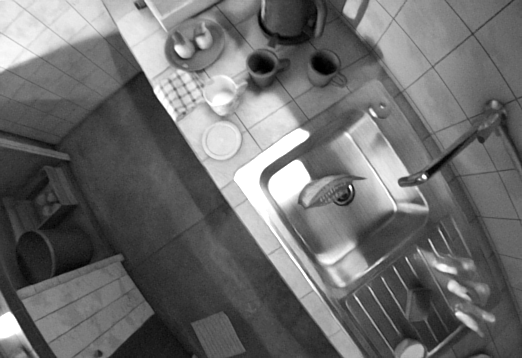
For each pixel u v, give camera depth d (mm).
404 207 790
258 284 1536
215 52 679
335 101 683
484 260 661
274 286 1535
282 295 1533
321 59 637
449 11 376
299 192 845
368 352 655
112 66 1360
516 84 342
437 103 577
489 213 606
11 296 658
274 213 670
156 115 1574
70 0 809
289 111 682
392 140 676
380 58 666
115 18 697
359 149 847
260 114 682
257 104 683
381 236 784
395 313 665
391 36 567
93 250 1465
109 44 1196
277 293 1533
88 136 1572
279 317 1528
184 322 1527
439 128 627
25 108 1104
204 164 678
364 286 669
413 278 669
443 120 593
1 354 612
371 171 846
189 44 649
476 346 654
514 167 425
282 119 681
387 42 595
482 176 565
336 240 839
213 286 1536
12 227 1227
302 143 694
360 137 797
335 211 842
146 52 691
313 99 683
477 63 397
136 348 1096
